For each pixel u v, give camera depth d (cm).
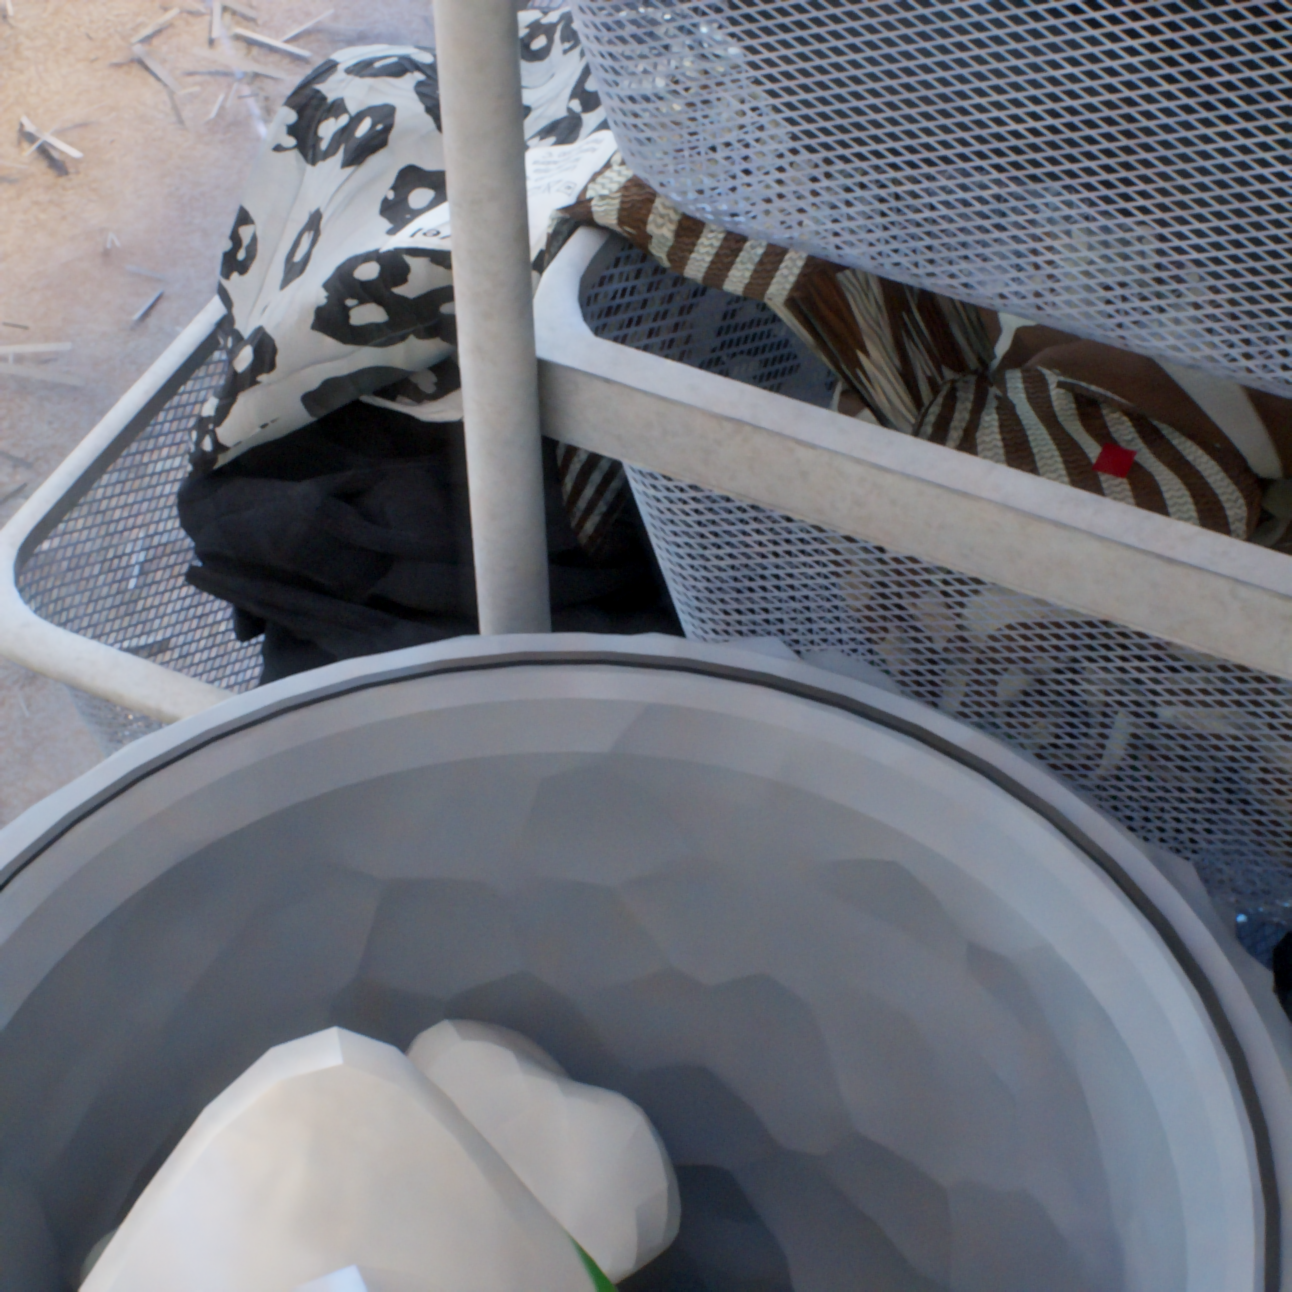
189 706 83.9
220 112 132.2
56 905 63.6
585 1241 66.9
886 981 68.1
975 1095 67.4
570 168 82.2
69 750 107.4
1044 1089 65.2
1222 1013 60.3
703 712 66.7
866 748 65.7
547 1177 67.1
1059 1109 64.9
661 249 71.9
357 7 137.2
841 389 79.0
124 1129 67.0
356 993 70.0
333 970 69.4
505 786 67.8
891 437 65.8
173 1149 68.3
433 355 85.8
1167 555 63.2
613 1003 71.5
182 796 65.2
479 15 60.0
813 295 71.6
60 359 121.4
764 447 66.3
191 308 123.4
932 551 66.1
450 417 85.3
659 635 69.1
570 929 70.2
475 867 69.1
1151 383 77.7
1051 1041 64.5
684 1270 76.7
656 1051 72.3
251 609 86.3
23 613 86.4
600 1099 68.0
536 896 69.6
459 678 67.0
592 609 85.1
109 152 130.4
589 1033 72.1
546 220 81.1
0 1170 63.1
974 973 66.0
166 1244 20.6
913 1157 70.0
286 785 66.2
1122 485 73.9
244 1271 20.5
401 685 66.8
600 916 70.0
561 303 70.4
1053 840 63.6
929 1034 67.8
